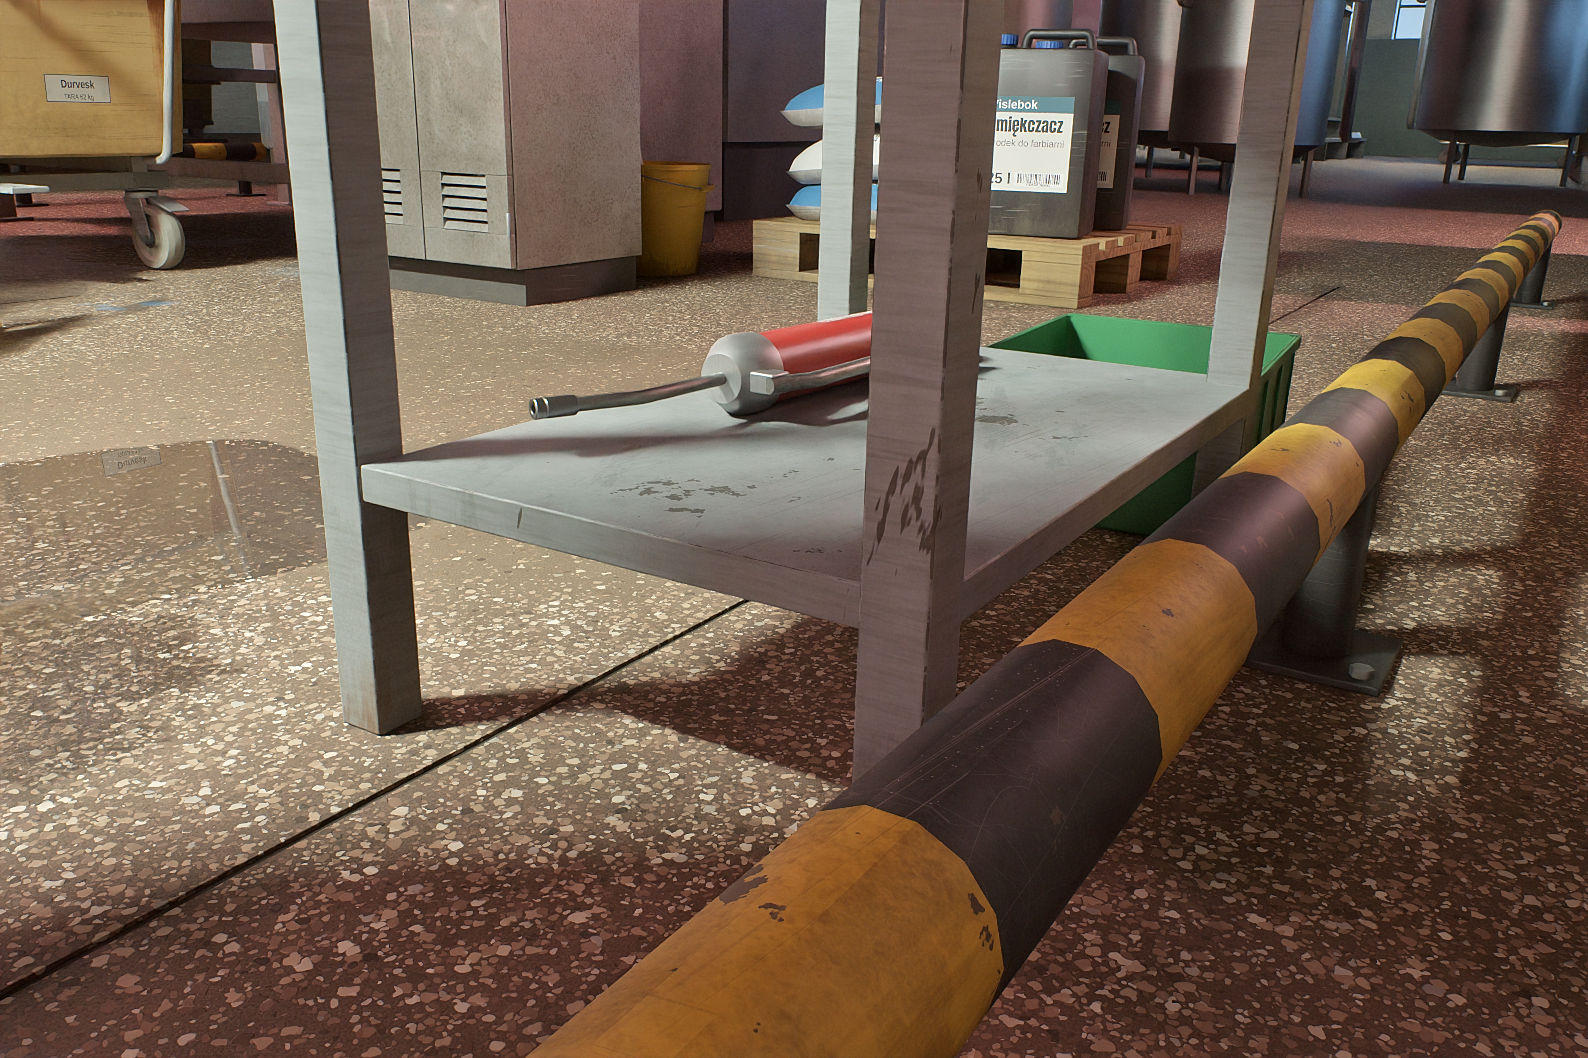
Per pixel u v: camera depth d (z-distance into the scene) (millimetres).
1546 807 826
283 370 2060
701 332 2504
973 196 568
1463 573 1256
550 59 2676
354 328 796
